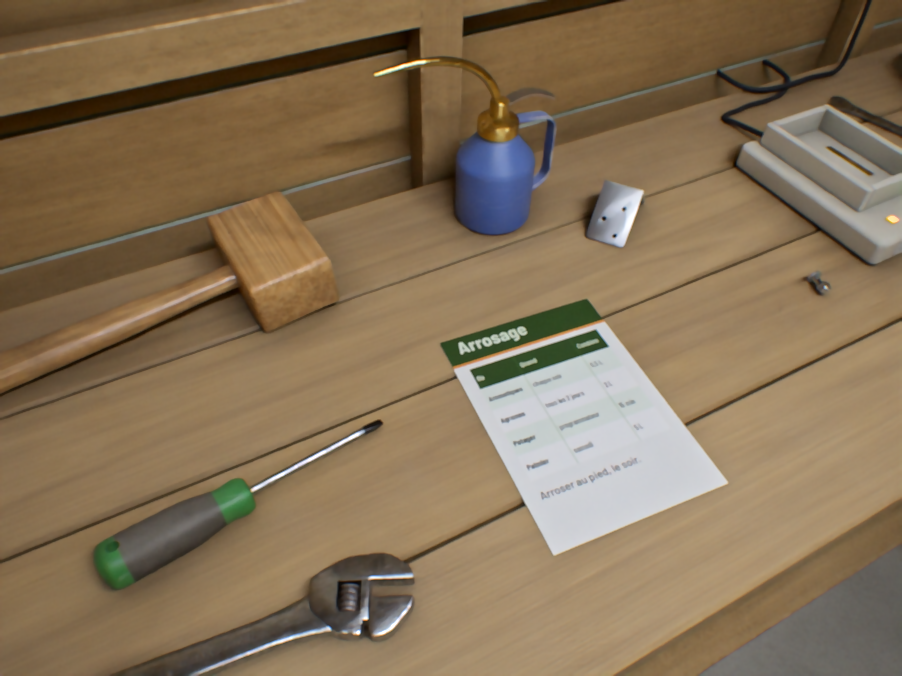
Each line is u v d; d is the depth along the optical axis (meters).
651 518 0.498
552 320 0.626
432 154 0.743
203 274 0.659
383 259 0.678
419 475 0.518
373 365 0.588
